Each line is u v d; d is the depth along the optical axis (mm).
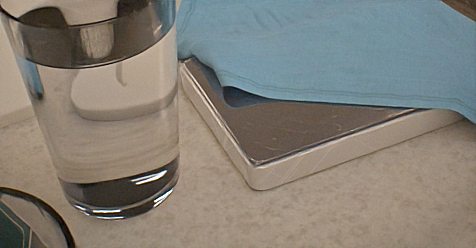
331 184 455
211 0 613
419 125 474
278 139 459
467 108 472
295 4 601
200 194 456
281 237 427
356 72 500
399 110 471
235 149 460
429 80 489
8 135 509
